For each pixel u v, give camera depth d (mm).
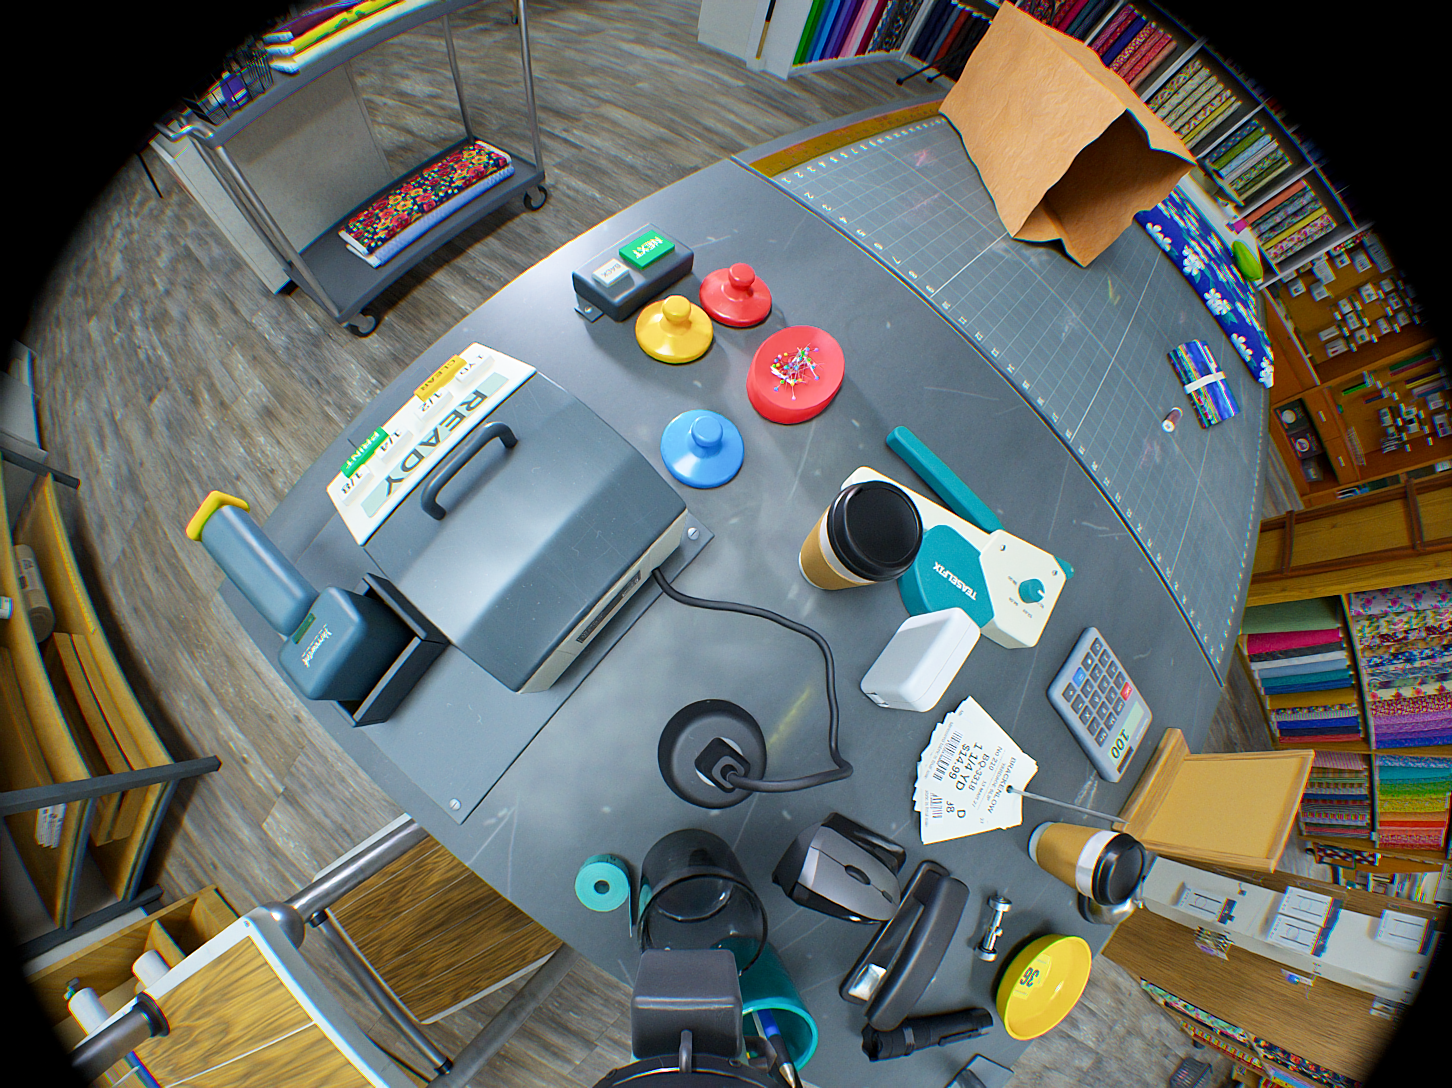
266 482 1077
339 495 241
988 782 377
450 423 247
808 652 375
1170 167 277
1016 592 377
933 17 1311
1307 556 1255
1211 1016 1036
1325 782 1576
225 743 1012
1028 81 302
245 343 1058
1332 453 1720
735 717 328
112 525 918
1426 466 1048
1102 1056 1504
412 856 986
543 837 331
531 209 1250
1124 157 332
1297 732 1637
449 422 247
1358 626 1039
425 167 1059
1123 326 498
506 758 326
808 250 404
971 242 450
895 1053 332
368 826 1092
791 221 404
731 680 363
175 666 981
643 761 348
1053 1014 370
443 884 995
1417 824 904
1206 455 515
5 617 406
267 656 297
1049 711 417
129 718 782
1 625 411
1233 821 313
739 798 325
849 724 378
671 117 1398
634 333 367
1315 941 579
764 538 375
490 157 1012
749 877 356
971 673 402
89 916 538
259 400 1074
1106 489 454
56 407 777
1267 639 1582
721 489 371
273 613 215
